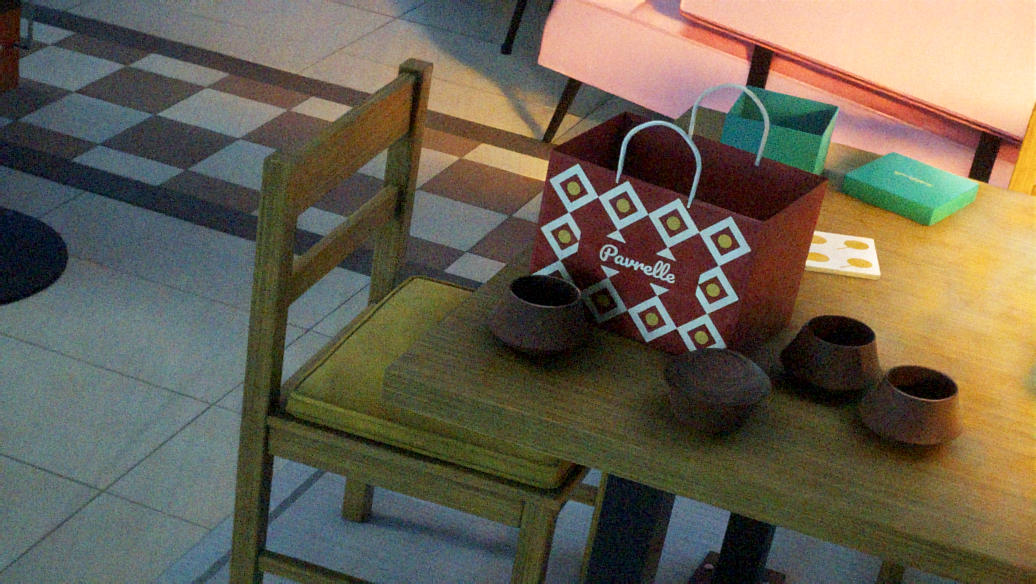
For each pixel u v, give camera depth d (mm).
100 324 3305
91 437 3001
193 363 3240
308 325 3410
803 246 2064
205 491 2922
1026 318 2244
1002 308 2258
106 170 3831
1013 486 1911
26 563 2698
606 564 2061
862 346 1986
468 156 4140
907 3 3554
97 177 3798
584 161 1987
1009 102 3502
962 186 2493
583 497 2760
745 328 2013
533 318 1964
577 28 4057
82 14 4549
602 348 2034
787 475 1868
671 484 1880
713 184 2110
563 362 1996
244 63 4419
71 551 2740
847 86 3737
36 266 3410
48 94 4115
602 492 2735
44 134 3936
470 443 2313
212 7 4707
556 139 4294
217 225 3692
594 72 4075
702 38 3890
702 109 2663
